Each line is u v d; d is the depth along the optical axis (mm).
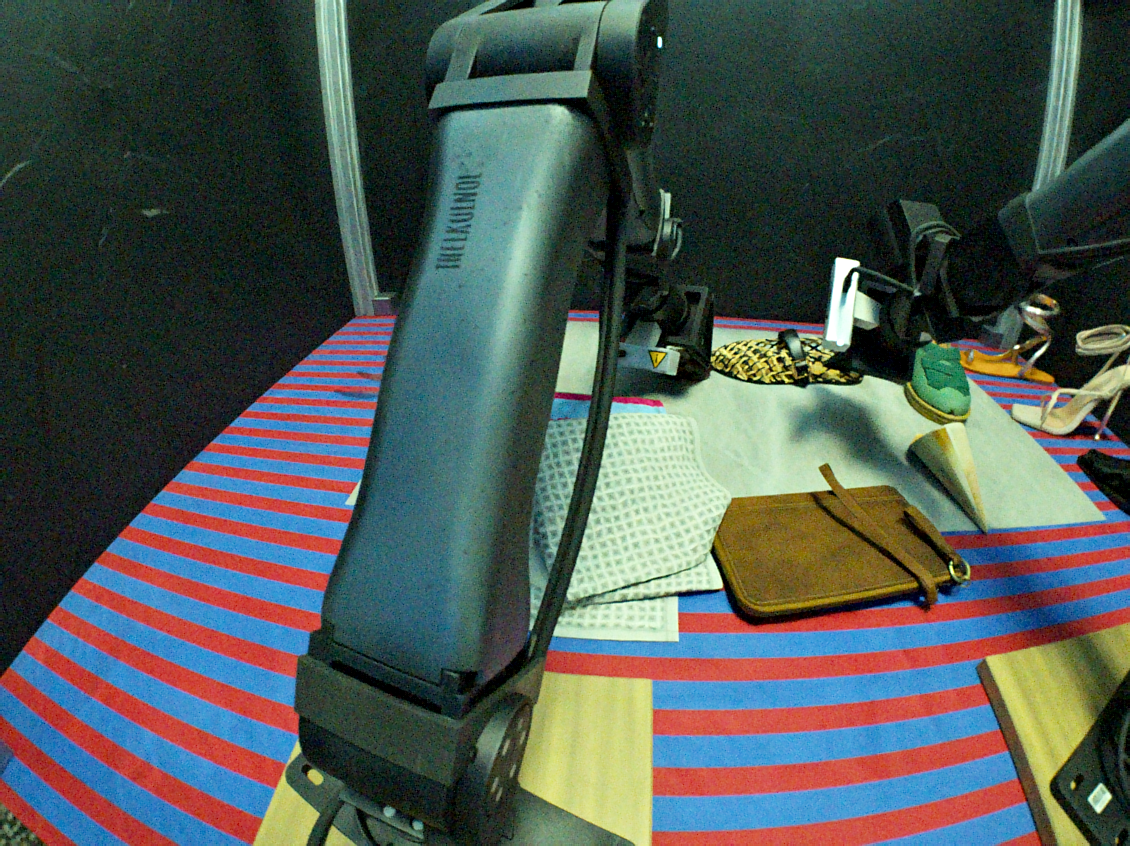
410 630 126
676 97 661
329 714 125
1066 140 514
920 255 336
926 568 316
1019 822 151
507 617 142
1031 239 225
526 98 144
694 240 779
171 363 456
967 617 292
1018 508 385
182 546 377
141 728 224
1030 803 157
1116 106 388
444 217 151
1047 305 637
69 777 176
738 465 479
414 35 644
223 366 543
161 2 324
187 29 374
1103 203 171
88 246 328
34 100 229
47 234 280
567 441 390
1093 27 376
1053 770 160
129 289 386
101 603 307
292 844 175
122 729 219
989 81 535
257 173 560
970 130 589
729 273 800
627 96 152
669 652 305
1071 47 431
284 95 579
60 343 310
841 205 707
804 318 822
